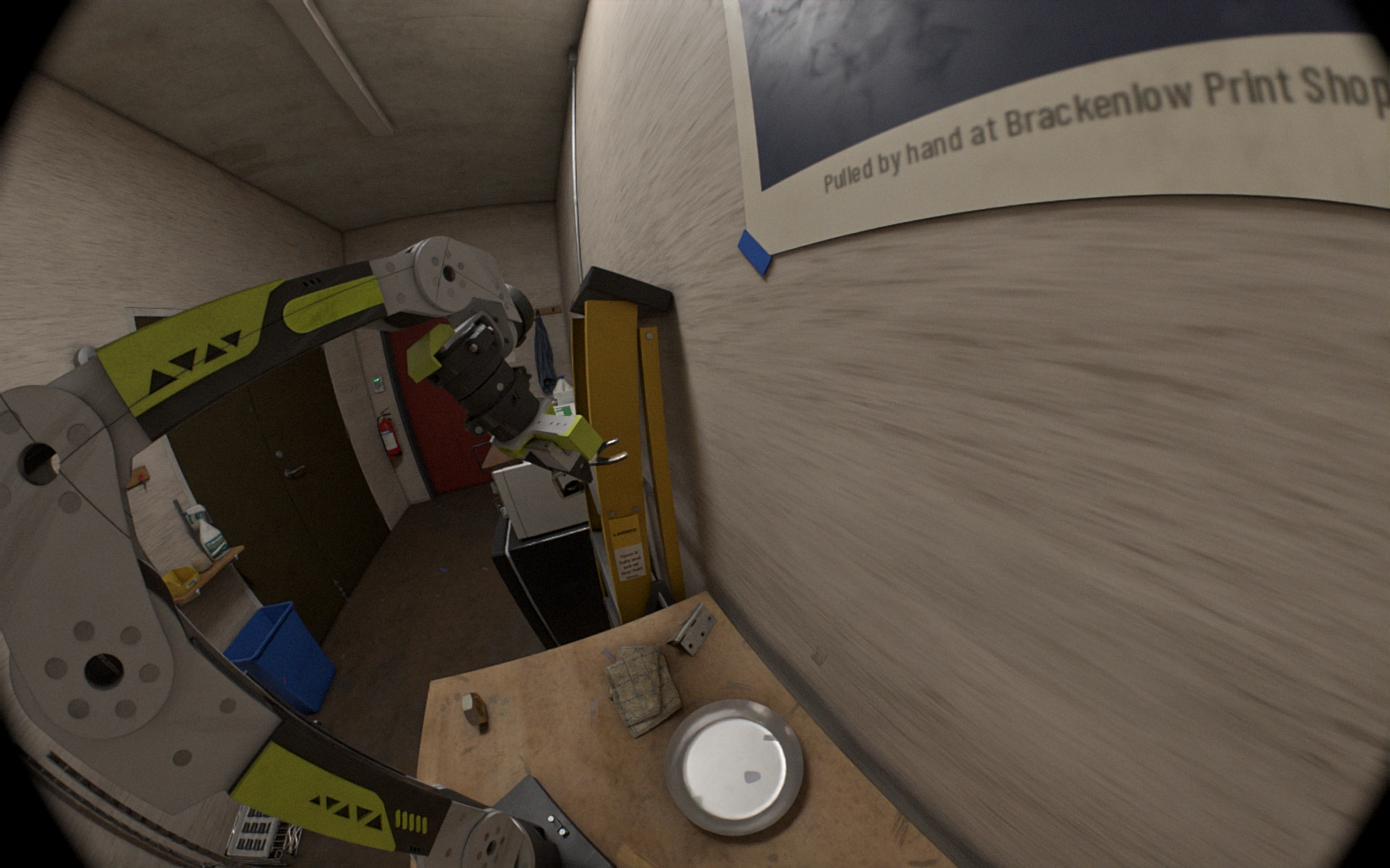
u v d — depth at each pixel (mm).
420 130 963
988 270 104
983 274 107
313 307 71
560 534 880
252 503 669
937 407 146
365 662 854
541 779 197
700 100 247
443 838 61
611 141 555
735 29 166
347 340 1721
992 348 113
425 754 182
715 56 202
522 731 248
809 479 258
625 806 184
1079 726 64
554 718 273
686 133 289
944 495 150
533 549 835
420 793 66
